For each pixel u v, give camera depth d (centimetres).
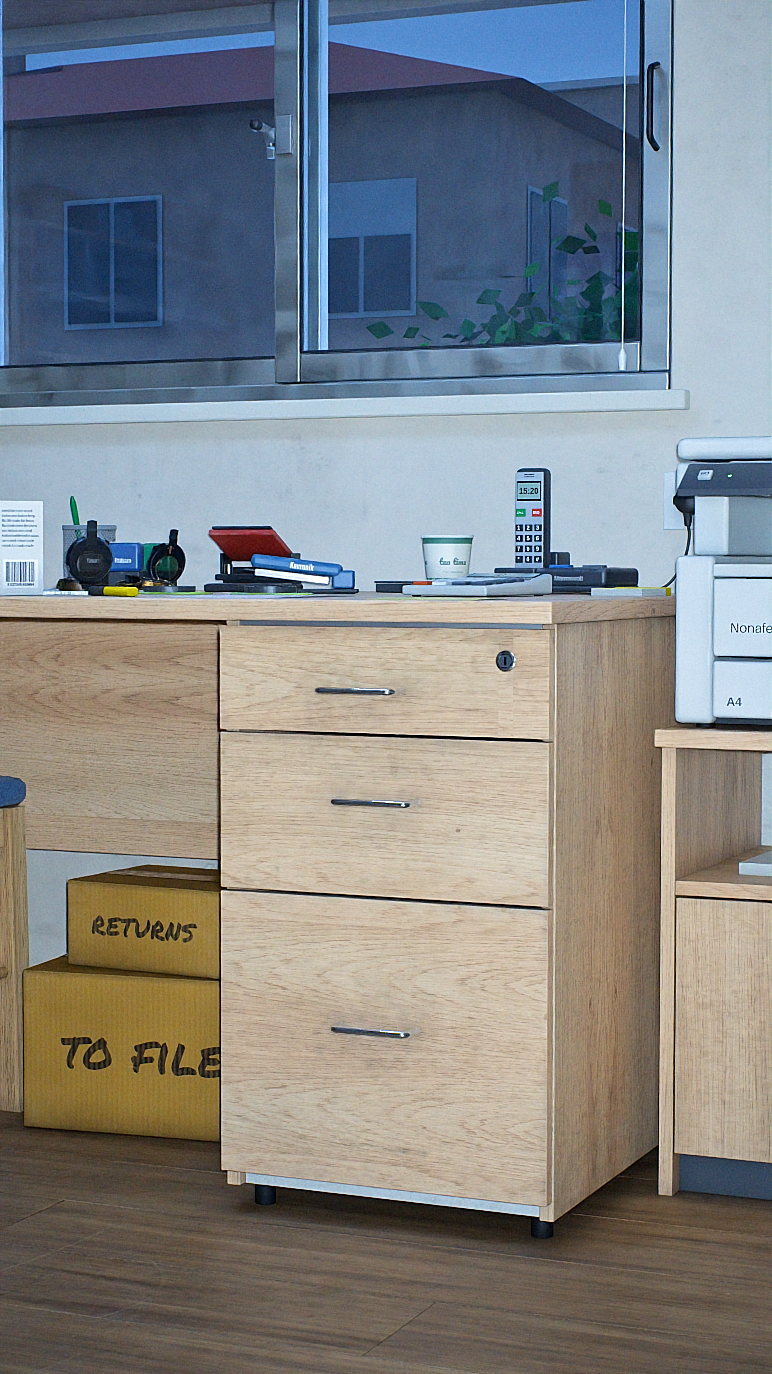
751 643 291.7
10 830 341.3
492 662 273.7
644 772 303.6
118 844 366.4
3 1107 345.2
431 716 277.1
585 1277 265.1
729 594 292.5
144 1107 329.4
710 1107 296.6
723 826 316.6
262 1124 288.3
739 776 323.3
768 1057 293.3
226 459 368.9
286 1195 299.2
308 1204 295.1
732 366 336.5
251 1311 253.0
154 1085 328.8
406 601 274.9
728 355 336.7
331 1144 284.8
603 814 289.1
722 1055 295.6
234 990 289.0
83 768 368.3
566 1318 250.8
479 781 275.1
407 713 278.2
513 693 272.9
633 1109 302.6
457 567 326.6
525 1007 274.1
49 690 370.0
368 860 281.1
